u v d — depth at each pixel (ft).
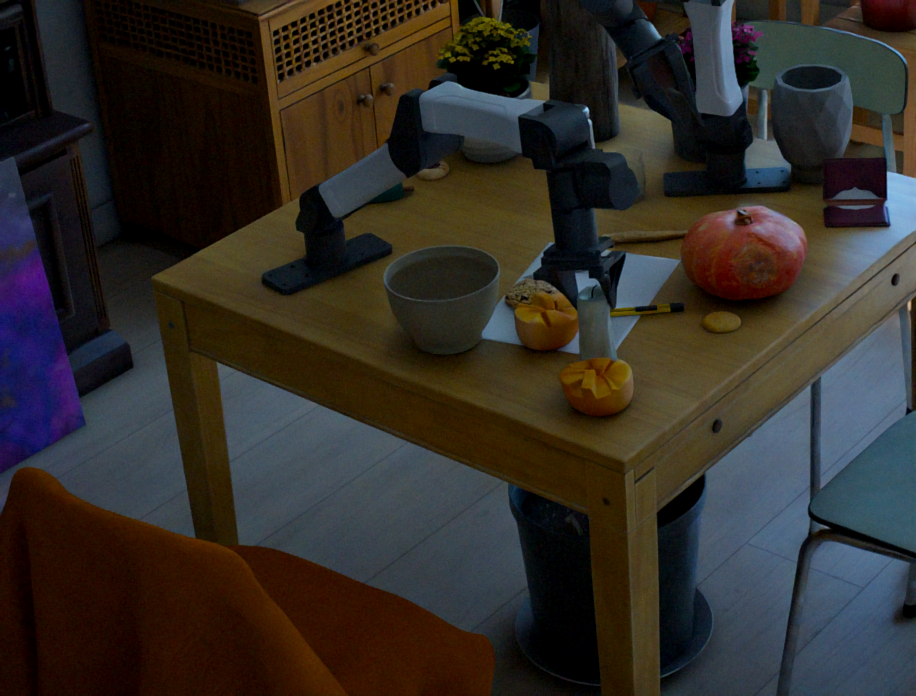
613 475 8.338
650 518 8.526
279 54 14.146
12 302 12.987
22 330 13.066
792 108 10.205
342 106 14.732
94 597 8.079
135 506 12.585
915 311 10.437
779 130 10.325
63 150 13.424
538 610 10.725
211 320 9.922
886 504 9.370
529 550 10.531
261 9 13.902
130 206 15.822
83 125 13.379
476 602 11.410
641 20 8.995
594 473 8.413
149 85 15.060
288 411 13.488
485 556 11.810
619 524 8.425
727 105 10.118
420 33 15.226
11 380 13.035
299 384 9.622
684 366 8.897
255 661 7.661
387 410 9.233
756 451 12.562
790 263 9.247
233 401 13.662
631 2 8.951
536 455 8.646
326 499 12.495
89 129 13.407
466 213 10.471
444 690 8.854
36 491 8.061
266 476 12.786
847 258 9.667
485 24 10.815
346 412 9.436
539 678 10.743
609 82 11.027
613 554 8.521
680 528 10.275
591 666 10.622
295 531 12.204
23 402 13.122
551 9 10.908
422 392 8.980
